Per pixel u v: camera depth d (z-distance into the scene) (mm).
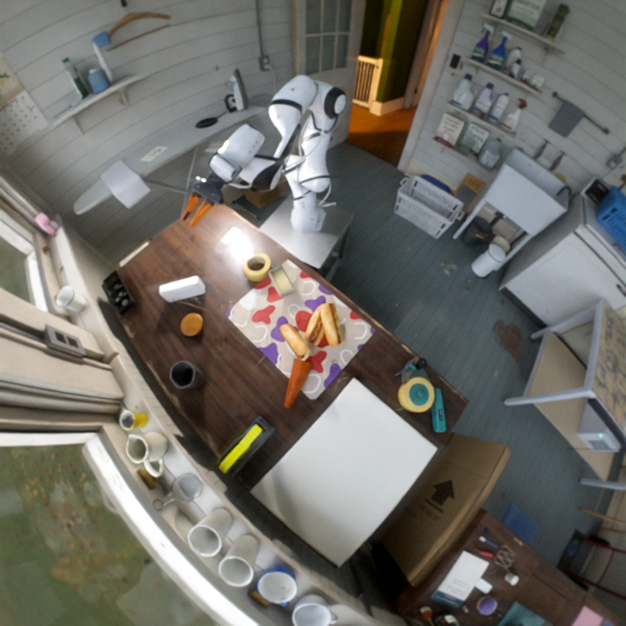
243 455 662
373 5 2138
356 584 587
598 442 896
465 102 1226
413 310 1664
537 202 1133
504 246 1705
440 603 437
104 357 607
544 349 1290
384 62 2237
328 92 596
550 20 478
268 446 686
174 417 774
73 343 462
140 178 1002
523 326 1603
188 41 850
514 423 1318
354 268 1802
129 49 689
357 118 2870
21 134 589
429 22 1794
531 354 1509
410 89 2827
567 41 505
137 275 934
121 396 553
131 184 990
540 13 453
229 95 1133
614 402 679
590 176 979
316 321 788
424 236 1941
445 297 1705
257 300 876
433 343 1566
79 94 652
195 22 777
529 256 1428
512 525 1035
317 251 1177
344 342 811
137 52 729
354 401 720
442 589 457
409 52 2218
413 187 2023
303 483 627
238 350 804
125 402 559
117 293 860
